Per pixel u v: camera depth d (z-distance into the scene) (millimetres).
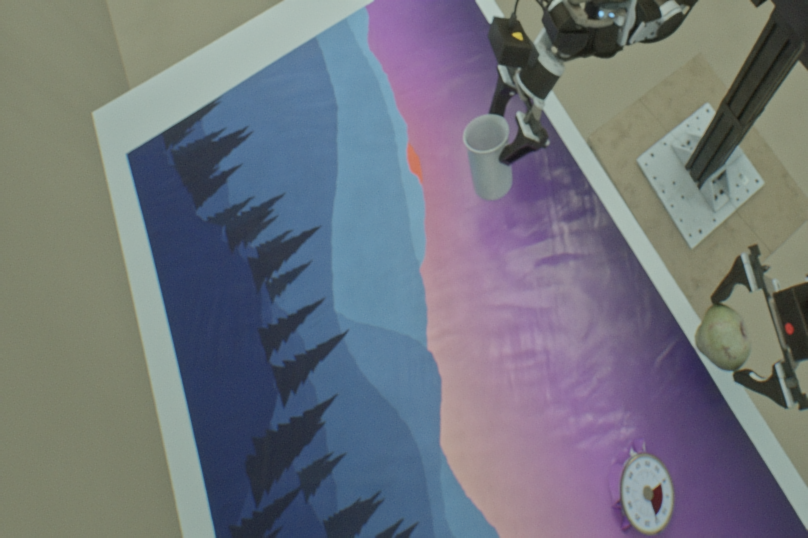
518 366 870
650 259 951
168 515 1156
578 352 881
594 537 773
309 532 770
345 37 1144
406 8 1181
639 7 862
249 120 1053
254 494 788
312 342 879
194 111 1059
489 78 1107
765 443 830
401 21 1165
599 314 908
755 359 1593
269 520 775
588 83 2001
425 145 1038
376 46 1136
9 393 932
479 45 1142
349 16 1168
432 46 1139
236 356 868
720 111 1110
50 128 1382
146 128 1042
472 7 1186
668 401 852
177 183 993
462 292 919
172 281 917
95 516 984
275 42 1135
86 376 1111
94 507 990
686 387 861
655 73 2026
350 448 815
